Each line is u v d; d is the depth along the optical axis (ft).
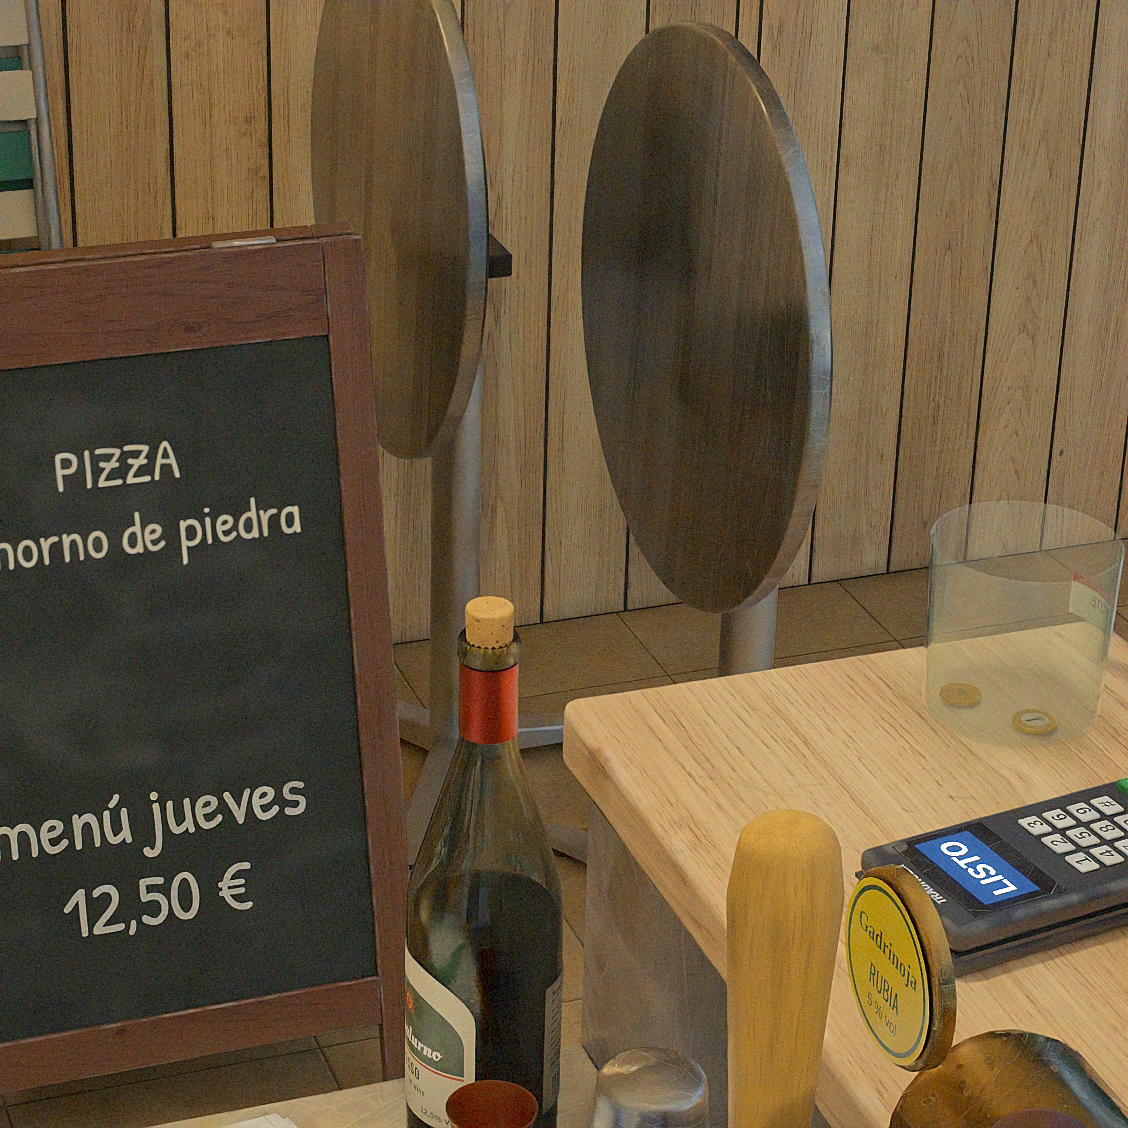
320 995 9.453
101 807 9.106
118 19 11.321
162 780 9.157
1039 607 13.446
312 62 11.670
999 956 4.261
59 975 9.162
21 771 8.997
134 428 8.917
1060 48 12.844
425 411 10.620
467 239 9.993
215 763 9.206
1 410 8.767
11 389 8.766
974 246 13.121
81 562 8.938
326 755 9.328
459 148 9.962
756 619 10.288
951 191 12.958
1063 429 13.720
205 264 8.874
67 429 8.847
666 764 4.785
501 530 12.887
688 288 9.724
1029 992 4.216
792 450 9.069
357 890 9.452
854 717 4.944
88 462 8.888
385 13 10.604
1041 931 4.287
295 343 9.039
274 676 9.219
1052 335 13.473
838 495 13.433
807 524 9.185
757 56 12.352
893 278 13.044
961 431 13.521
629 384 10.314
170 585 9.048
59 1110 9.841
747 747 4.842
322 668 9.269
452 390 10.314
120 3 11.297
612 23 12.052
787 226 8.941
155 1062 9.302
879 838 4.591
